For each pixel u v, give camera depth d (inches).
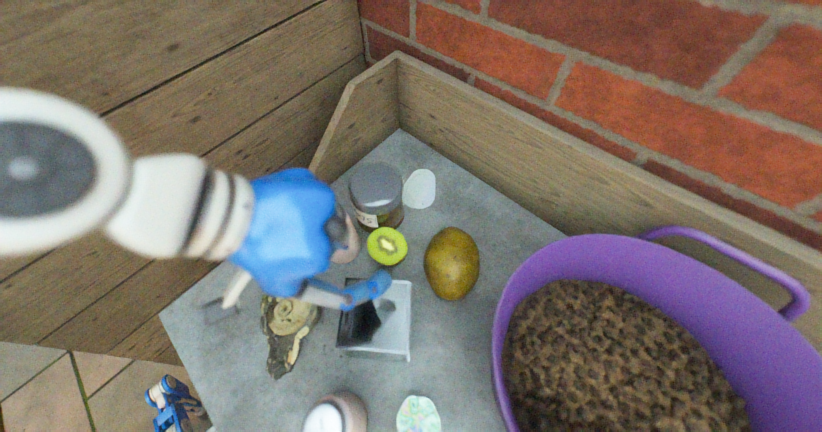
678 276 12.90
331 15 19.74
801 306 10.60
